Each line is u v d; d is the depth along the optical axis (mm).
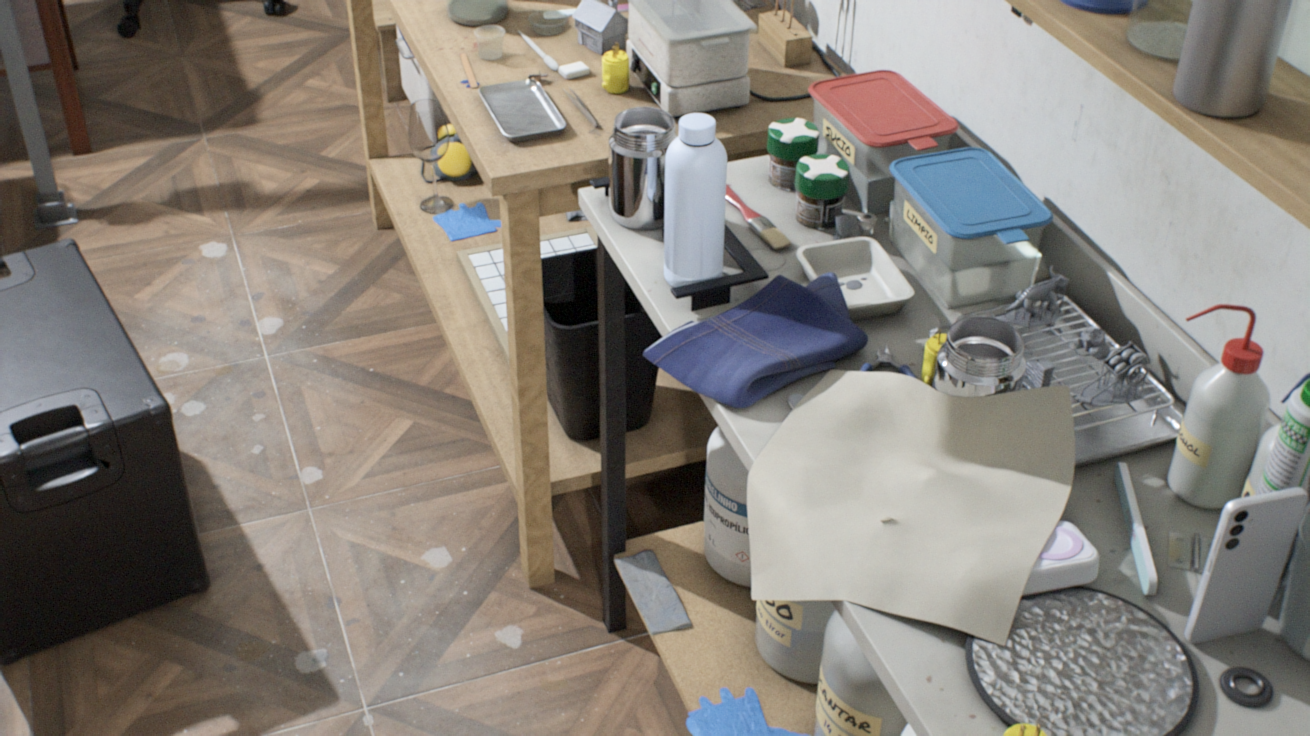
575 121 2172
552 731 2317
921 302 1819
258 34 4252
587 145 2117
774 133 1991
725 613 2280
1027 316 1718
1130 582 1450
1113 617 1399
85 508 2316
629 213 1925
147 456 2325
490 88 2230
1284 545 1336
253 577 2571
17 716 2332
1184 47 1343
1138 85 1399
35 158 3366
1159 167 1661
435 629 2480
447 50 2352
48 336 2434
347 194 3568
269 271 3308
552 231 3107
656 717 2340
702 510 2712
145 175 3631
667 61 2125
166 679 2392
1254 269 1549
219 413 2919
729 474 2208
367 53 3196
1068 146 1816
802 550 1491
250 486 2754
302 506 2712
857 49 2286
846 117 1955
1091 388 1614
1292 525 1322
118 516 2355
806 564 1480
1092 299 1787
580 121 2172
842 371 1695
